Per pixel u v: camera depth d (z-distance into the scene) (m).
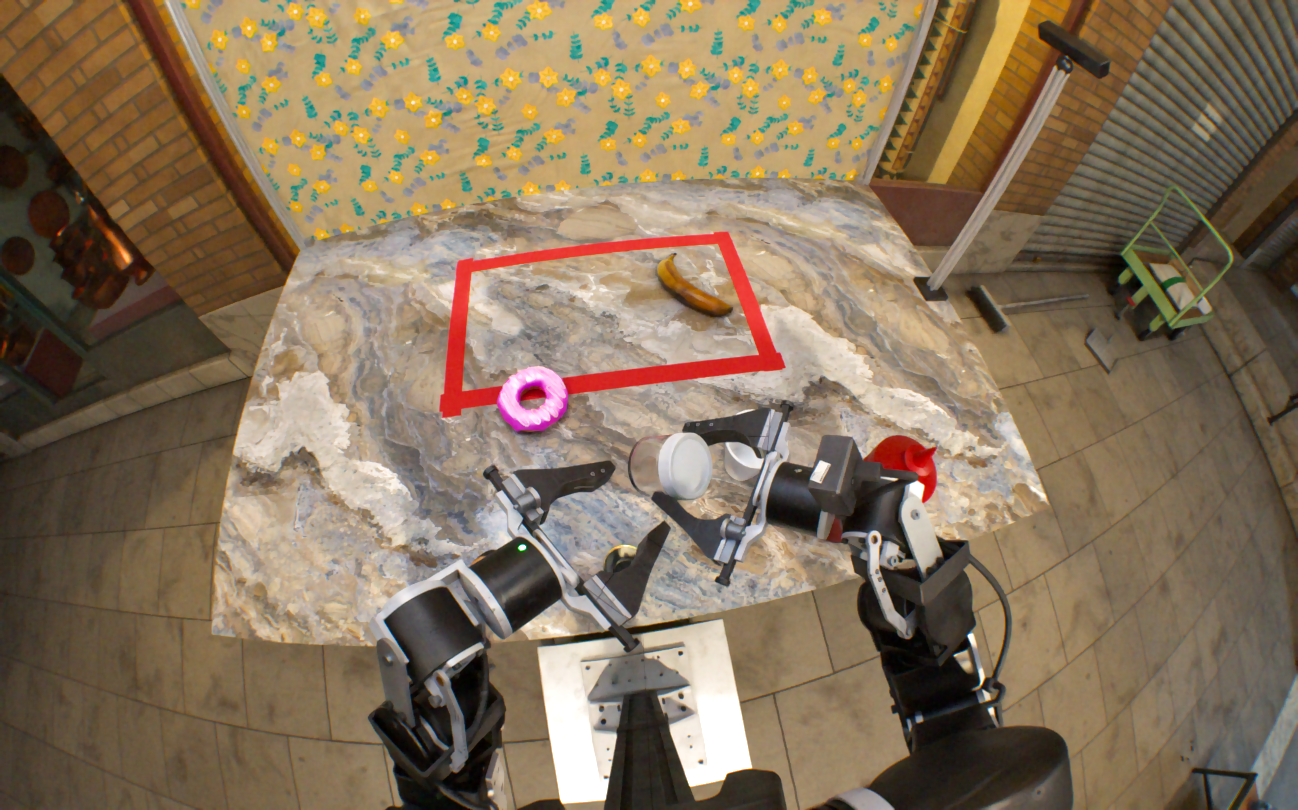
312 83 0.548
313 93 0.566
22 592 0.880
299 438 0.618
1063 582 1.208
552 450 0.619
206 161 0.787
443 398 0.656
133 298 1.154
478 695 0.274
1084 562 1.236
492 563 0.280
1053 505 1.362
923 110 1.565
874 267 0.813
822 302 0.760
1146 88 0.870
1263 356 1.551
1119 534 1.274
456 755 0.219
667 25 0.615
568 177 0.881
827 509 0.292
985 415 0.654
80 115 0.424
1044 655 1.085
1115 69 0.812
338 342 0.710
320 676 1.073
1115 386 1.660
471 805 0.218
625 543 0.559
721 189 0.916
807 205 0.902
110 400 1.357
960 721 0.207
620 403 0.656
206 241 0.989
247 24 0.394
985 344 1.741
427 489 0.586
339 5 0.445
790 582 0.534
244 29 0.399
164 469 1.368
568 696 0.728
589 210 0.871
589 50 0.641
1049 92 0.374
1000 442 0.629
